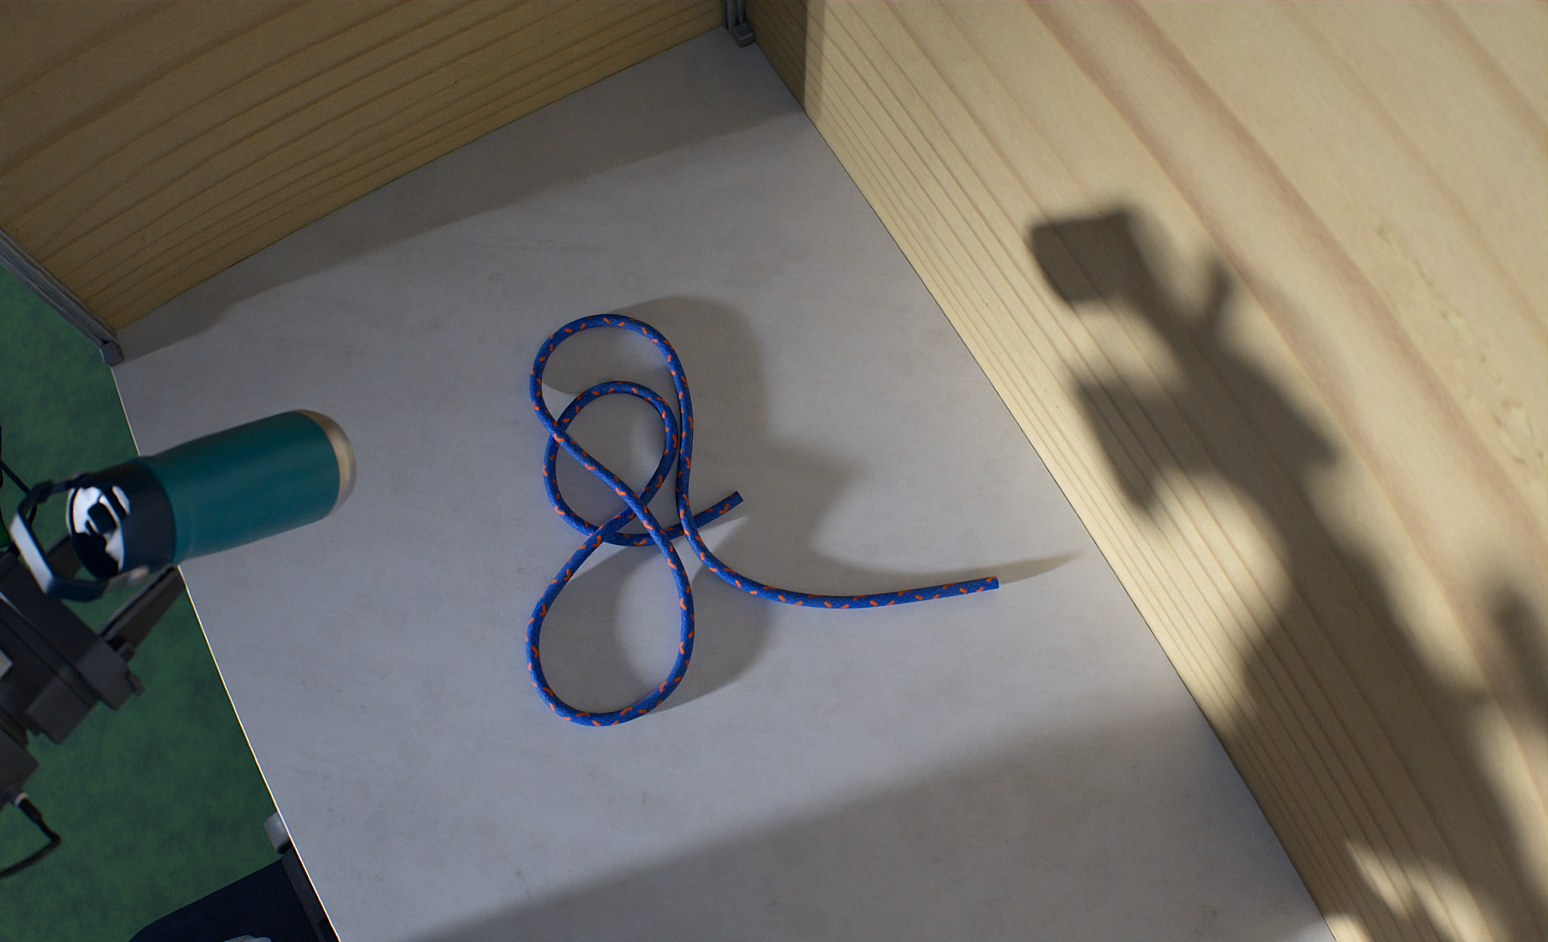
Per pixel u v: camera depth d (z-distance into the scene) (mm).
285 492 702
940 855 993
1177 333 763
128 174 986
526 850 999
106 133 927
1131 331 821
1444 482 566
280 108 1029
